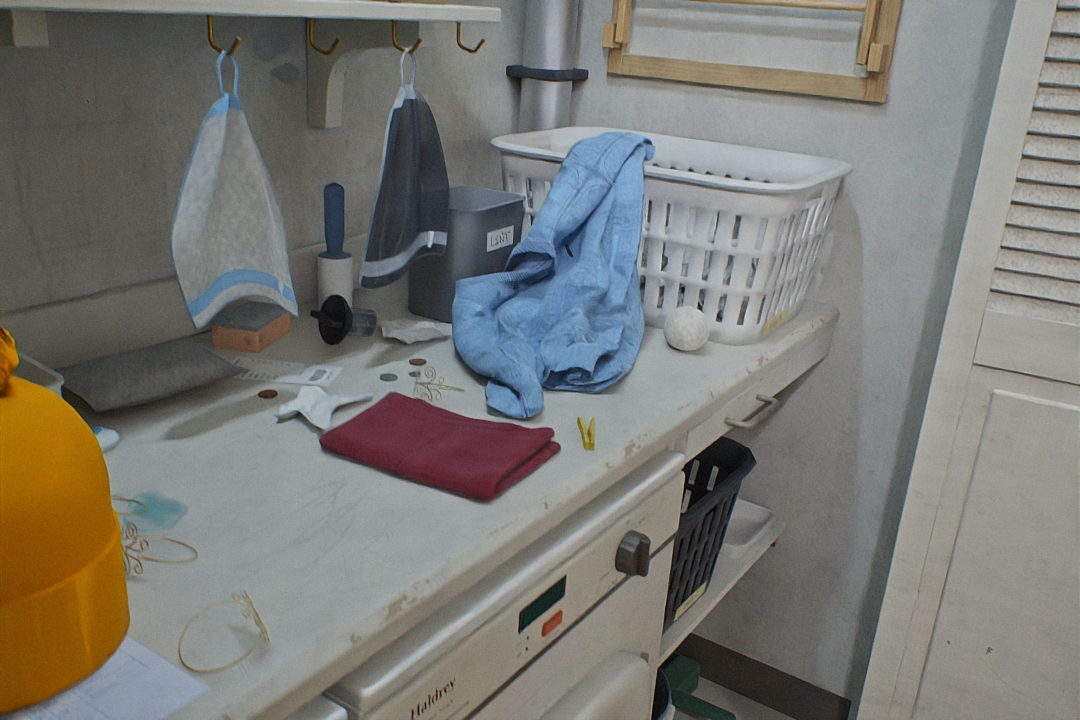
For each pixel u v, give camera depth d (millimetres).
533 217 1777
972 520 1510
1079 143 1307
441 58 1726
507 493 1016
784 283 1540
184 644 755
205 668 730
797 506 1912
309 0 1073
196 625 778
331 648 769
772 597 1999
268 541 901
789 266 1530
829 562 1904
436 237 1349
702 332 1439
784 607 1989
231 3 991
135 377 1141
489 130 1894
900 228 1662
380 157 1660
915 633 1615
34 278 1203
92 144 1222
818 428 1843
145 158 1289
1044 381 1409
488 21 1339
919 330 1689
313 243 1580
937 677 1613
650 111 1867
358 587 841
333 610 807
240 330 1345
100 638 716
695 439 1319
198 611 795
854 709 1902
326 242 1472
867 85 1613
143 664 729
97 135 1225
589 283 1350
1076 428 1401
